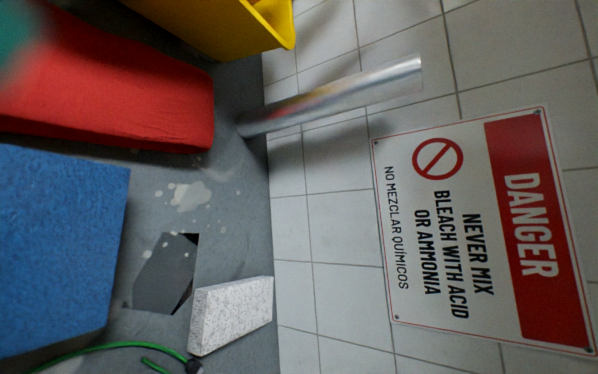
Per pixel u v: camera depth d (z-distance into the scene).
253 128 0.324
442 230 0.260
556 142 0.221
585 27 0.217
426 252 0.266
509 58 0.243
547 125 0.223
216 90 0.309
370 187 0.307
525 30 0.238
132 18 0.222
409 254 0.275
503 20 0.248
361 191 0.313
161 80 0.217
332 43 0.351
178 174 0.245
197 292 0.241
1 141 0.142
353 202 0.317
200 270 0.254
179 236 0.237
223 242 0.287
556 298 0.212
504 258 0.232
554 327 0.211
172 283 0.224
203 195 0.269
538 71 0.231
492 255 0.237
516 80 0.239
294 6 0.393
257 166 0.368
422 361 0.264
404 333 0.275
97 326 0.141
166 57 0.229
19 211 0.119
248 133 0.334
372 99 0.248
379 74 0.233
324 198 0.340
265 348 0.331
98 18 0.197
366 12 0.327
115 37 0.197
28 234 0.121
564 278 0.210
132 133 0.186
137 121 0.189
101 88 0.175
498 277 0.233
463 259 0.248
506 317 0.228
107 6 0.204
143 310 0.199
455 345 0.249
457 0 0.271
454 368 0.248
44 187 0.128
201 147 0.239
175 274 0.228
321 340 0.327
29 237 0.121
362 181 0.313
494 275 0.235
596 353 0.197
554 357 0.212
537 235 0.221
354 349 0.303
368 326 0.296
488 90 0.250
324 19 0.362
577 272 0.206
